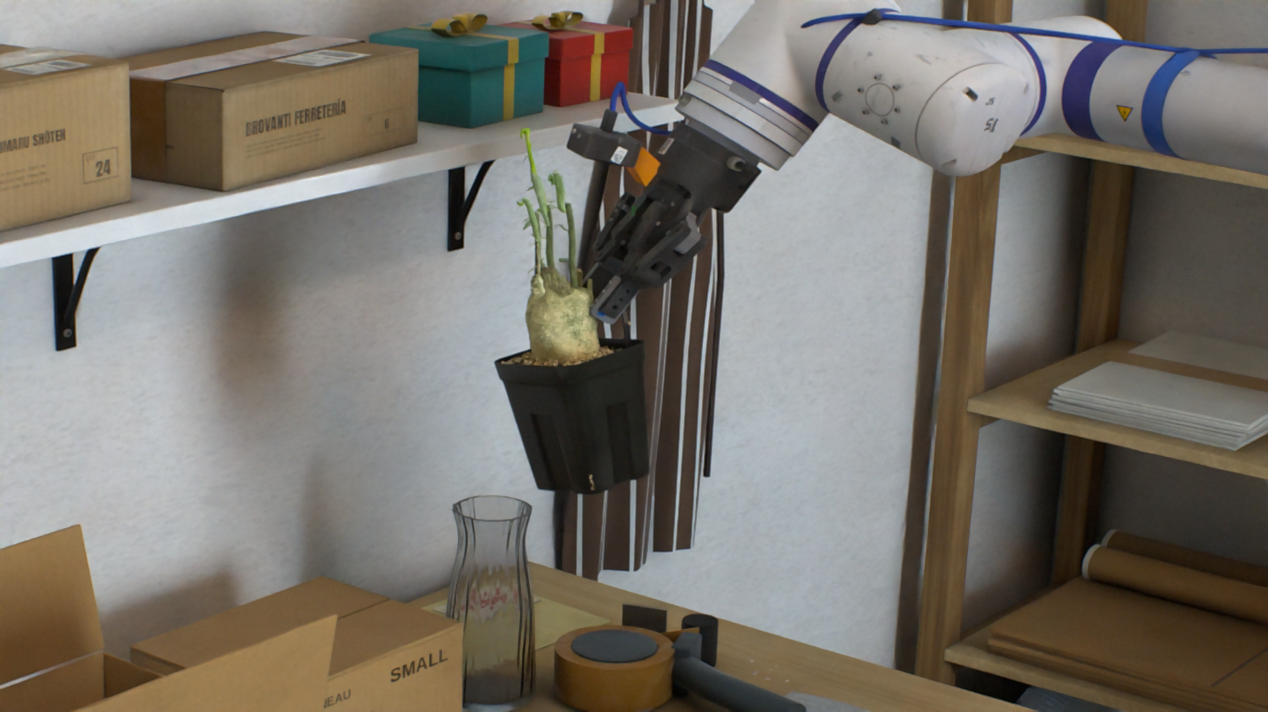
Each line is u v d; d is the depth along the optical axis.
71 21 1.976
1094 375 3.098
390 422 2.403
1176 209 3.326
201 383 2.194
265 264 2.219
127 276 2.095
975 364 3.101
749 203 2.778
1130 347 3.349
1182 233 3.330
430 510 2.482
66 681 1.841
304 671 1.694
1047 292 3.378
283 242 2.230
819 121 1.922
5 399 2.022
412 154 2.041
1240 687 3.016
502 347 2.507
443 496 2.493
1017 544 3.495
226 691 1.635
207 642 2.043
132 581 2.186
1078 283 3.443
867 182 2.956
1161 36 3.271
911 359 3.137
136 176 1.931
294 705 1.702
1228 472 3.382
